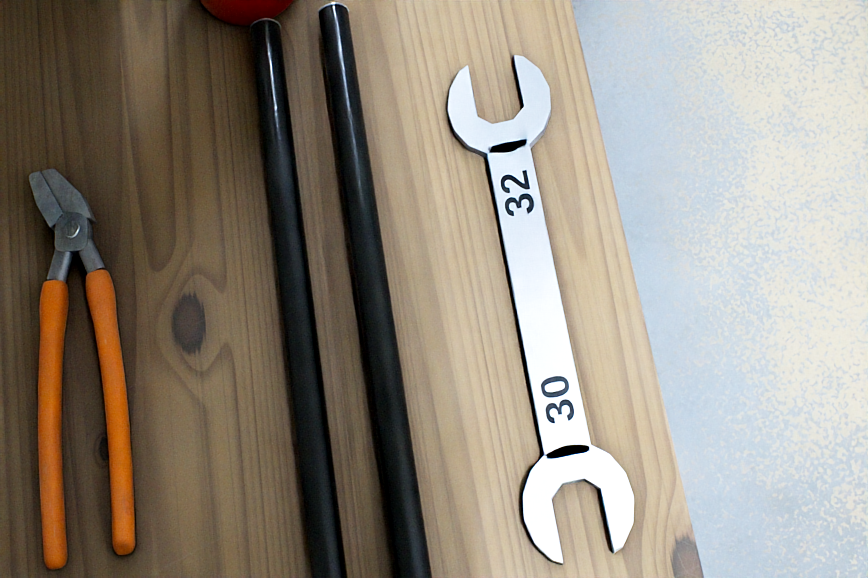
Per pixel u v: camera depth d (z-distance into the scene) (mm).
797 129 876
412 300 651
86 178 700
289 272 643
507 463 614
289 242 649
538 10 706
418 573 580
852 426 796
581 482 606
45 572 621
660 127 889
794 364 815
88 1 745
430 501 611
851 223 846
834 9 906
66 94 722
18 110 722
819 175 861
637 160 881
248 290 664
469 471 615
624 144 887
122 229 686
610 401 619
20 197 701
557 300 633
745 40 905
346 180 660
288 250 647
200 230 680
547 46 697
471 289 649
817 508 780
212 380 648
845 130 871
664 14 922
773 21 908
